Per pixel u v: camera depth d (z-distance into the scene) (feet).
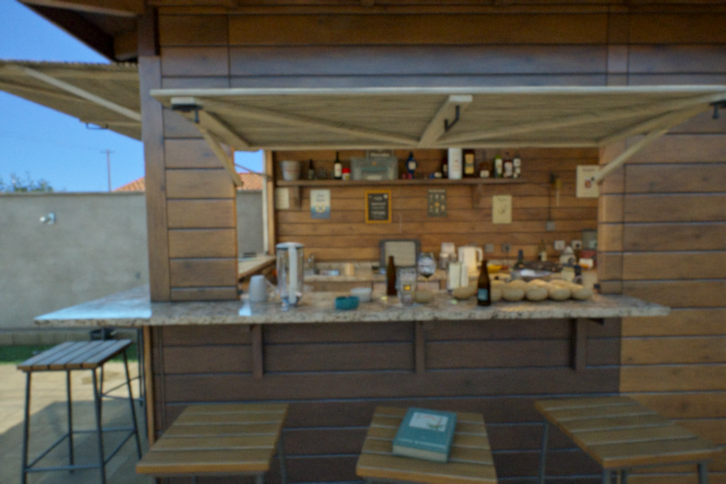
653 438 3.921
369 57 5.604
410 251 13.832
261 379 5.854
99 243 15.797
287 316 4.893
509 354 5.903
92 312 5.140
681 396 5.994
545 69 5.661
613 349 5.929
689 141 5.763
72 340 15.520
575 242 13.862
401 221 13.846
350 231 13.832
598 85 5.687
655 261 5.861
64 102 7.896
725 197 5.822
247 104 3.746
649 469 6.059
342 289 11.997
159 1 5.506
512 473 6.018
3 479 7.399
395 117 4.231
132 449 8.323
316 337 5.831
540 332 5.892
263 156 13.027
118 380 11.976
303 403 5.888
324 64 5.598
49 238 15.748
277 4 5.548
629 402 4.684
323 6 5.551
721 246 5.865
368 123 4.469
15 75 6.367
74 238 15.766
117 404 10.394
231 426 4.255
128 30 6.447
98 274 15.872
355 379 5.882
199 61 5.563
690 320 5.925
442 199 13.812
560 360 5.924
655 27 5.654
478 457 3.646
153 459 3.681
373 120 4.334
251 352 5.826
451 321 5.856
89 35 5.988
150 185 5.651
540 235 13.969
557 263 12.742
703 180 5.802
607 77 5.686
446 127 4.110
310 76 5.625
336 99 3.628
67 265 15.826
